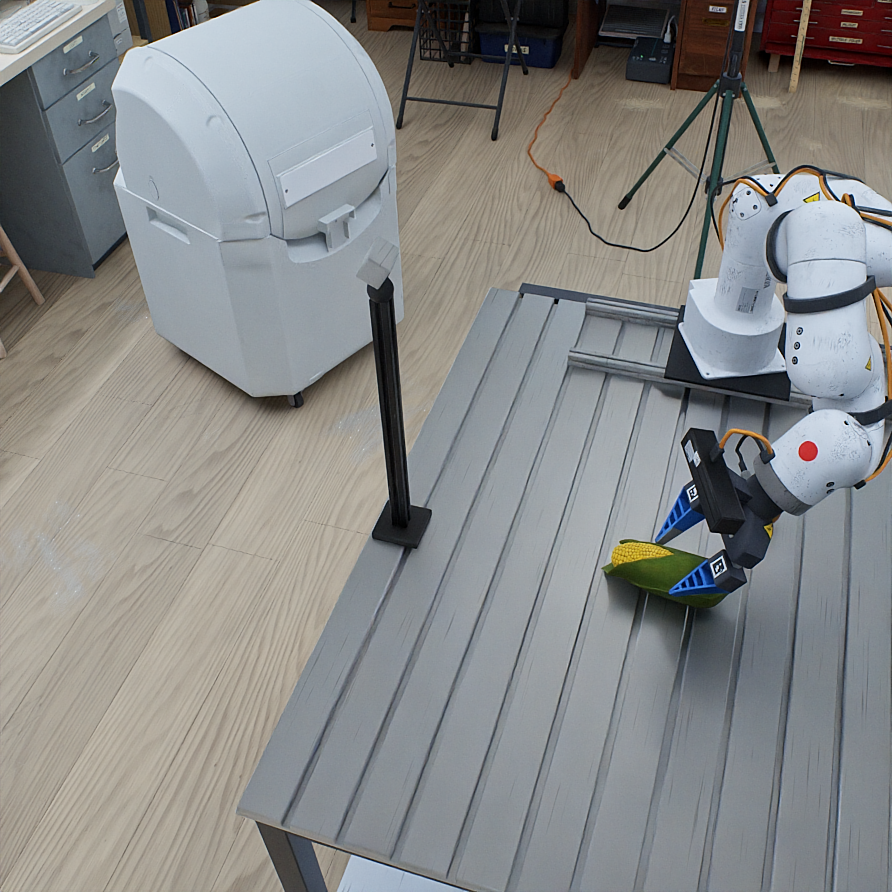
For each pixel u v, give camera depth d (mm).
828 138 3456
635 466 1284
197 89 1934
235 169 1966
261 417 2466
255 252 2094
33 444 2423
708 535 1195
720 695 1032
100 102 2780
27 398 2554
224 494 2277
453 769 983
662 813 939
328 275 2282
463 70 3965
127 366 2635
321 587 2071
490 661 1075
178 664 1940
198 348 2449
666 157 3376
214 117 1933
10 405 2536
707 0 3493
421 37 4005
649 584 1106
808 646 1071
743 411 1353
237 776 1759
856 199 1160
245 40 2038
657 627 1099
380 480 2293
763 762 973
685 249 2952
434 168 3365
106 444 2414
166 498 2273
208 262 2155
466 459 1304
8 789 1748
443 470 1308
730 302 1318
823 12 3679
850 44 3727
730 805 942
